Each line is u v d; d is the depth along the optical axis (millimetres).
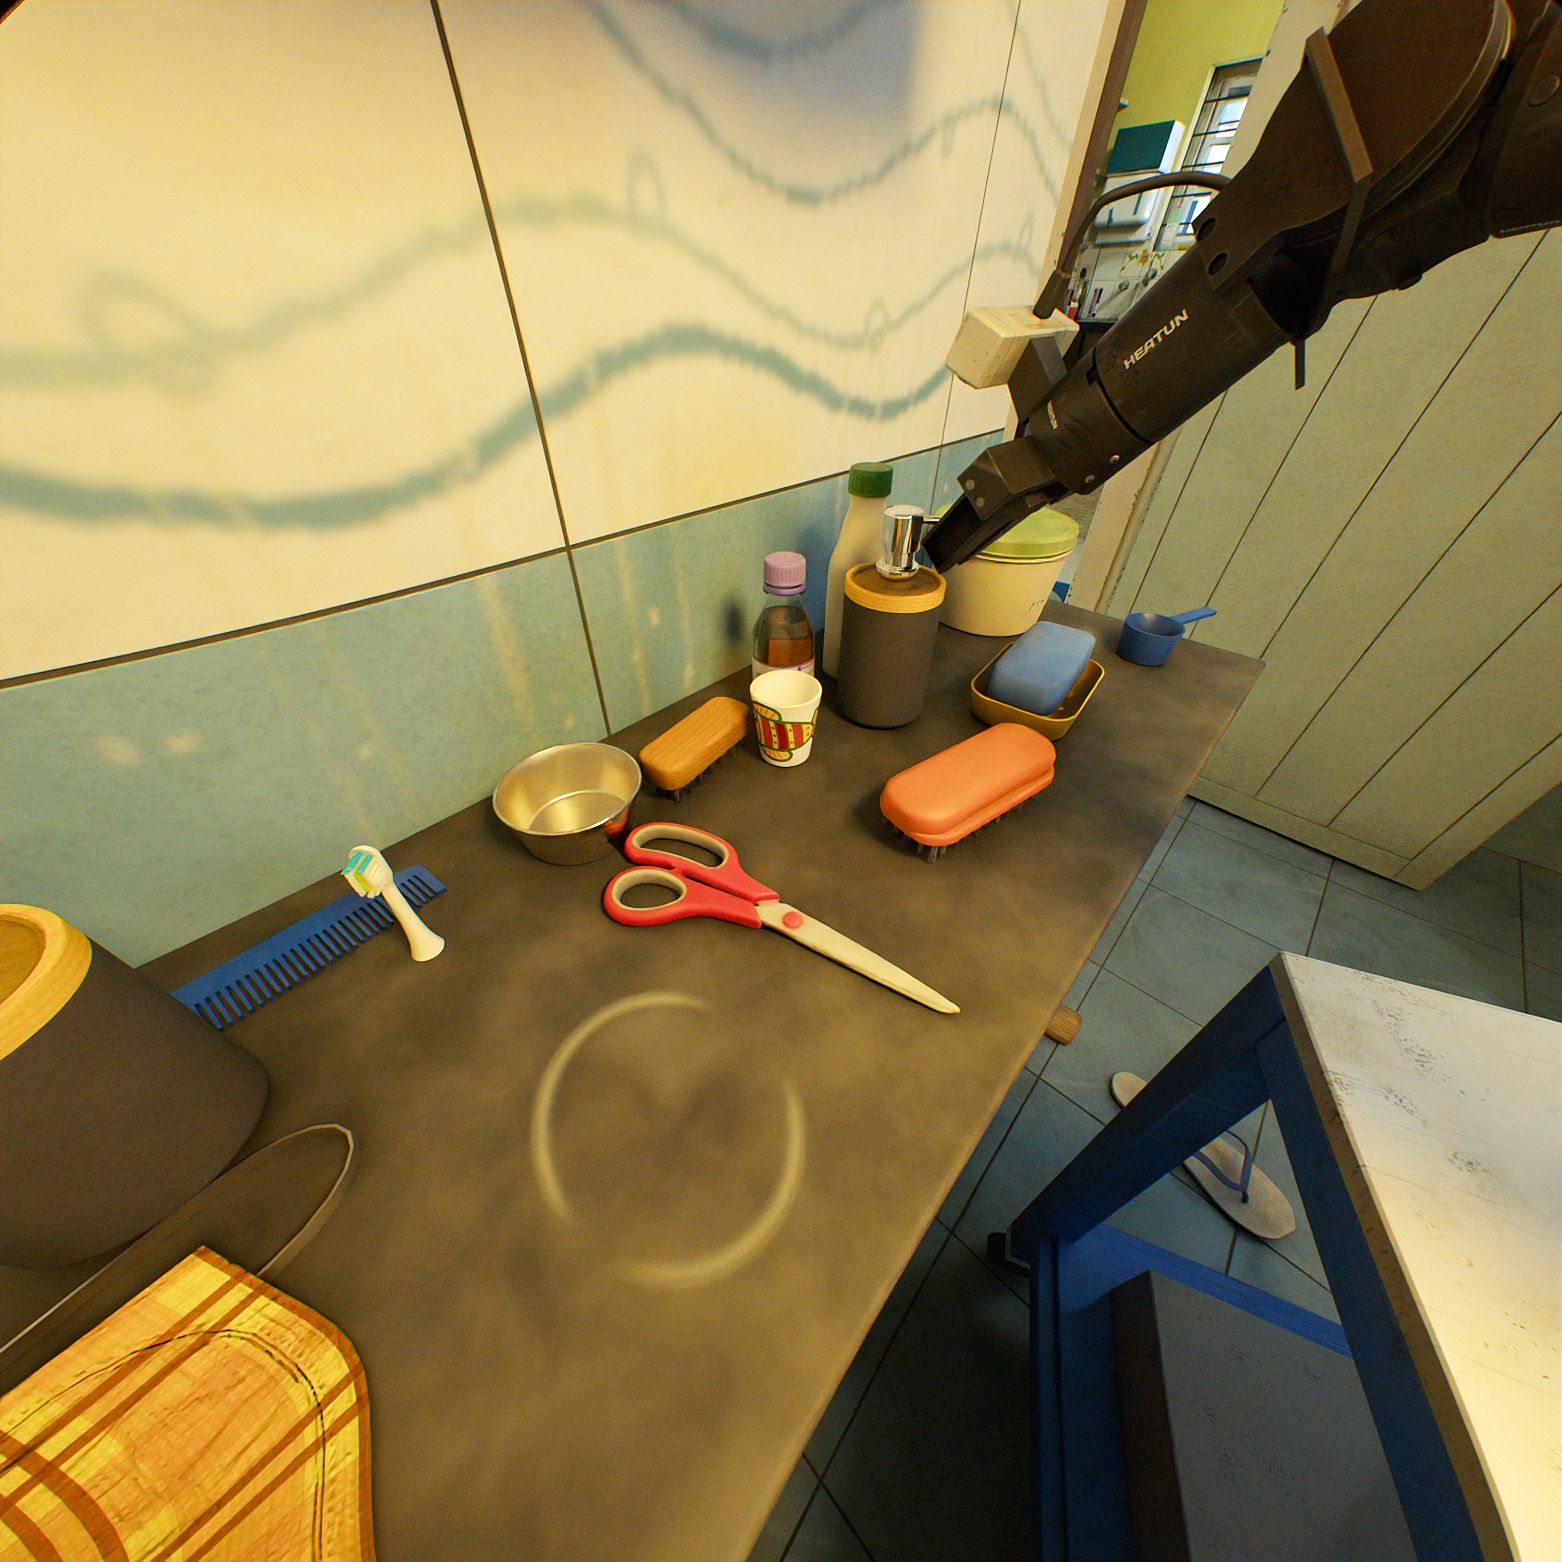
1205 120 3897
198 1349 194
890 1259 216
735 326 385
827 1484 683
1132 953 1217
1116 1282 643
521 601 361
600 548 384
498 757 398
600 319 324
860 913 334
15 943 188
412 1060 267
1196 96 3779
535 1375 193
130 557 241
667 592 441
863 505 441
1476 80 189
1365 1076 314
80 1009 184
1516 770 1158
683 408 383
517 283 291
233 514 255
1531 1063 323
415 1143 242
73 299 210
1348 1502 479
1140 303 271
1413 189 208
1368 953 1231
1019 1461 700
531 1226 222
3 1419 177
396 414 278
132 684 257
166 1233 220
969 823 352
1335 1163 300
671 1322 202
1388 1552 463
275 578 273
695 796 407
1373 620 1184
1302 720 1333
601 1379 193
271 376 246
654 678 471
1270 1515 471
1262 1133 965
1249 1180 905
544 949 312
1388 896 1348
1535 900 1351
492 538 333
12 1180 182
